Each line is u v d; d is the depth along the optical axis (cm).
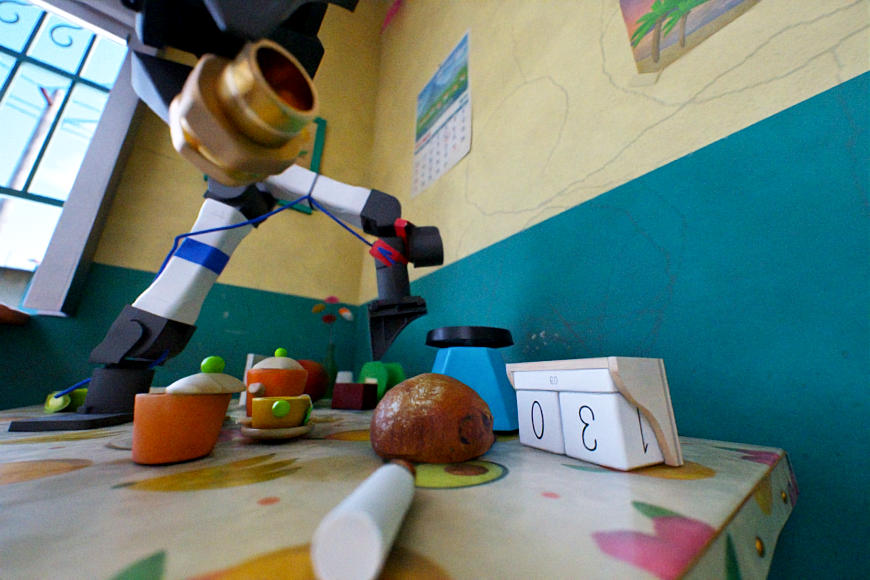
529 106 65.2
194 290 46.7
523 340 55.6
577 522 12.7
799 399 29.0
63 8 80.2
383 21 168.2
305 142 123.6
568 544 11.0
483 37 84.5
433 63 107.5
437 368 38.2
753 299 32.6
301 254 113.4
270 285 104.6
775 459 24.5
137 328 41.7
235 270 99.3
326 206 53.6
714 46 39.7
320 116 131.0
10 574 9.0
